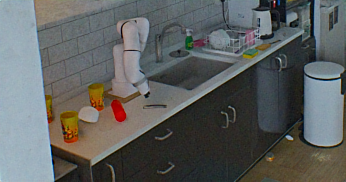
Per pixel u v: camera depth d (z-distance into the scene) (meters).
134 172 2.446
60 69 2.730
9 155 1.108
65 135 2.305
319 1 4.536
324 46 4.597
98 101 2.619
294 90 3.973
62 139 2.350
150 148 2.531
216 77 3.035
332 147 3.868
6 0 1.065
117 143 2.296
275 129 3.748
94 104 2.620
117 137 2.350
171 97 2.772
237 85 3.207
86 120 2.469
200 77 3.522
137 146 2.446
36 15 2.185
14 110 1.108
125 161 2.383
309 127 3.903
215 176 3.089
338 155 3.762
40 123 1.170
